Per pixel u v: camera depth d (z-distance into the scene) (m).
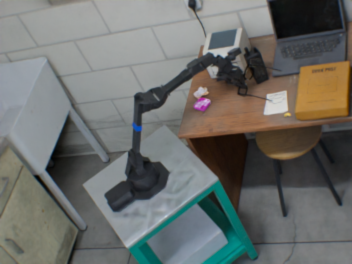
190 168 2.775
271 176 3.424
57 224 3.351
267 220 3.241
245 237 2.977
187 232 3.051
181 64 3.320
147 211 2.698
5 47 3.481
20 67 3.510
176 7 3.040
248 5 2.950
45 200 3.275
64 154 4.136
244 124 2.685
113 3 3.097
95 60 3.421
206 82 2.959
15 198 3.056
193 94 2.935
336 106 2.483
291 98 2.687
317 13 2.808
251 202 3.355
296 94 2.693
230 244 3.039
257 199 3.354
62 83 3.616
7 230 2.979
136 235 2.631
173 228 3.099
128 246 2.613
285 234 3.146
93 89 3.601
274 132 3.001
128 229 2.668
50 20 3.263
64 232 3.403
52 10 3.209
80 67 3.486
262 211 3.290
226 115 2.762
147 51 3.296
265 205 3.309
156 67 3.372
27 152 3.190
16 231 3.038
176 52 3.262
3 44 3.466
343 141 3.406
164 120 3.685
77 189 3.908
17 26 3.342
